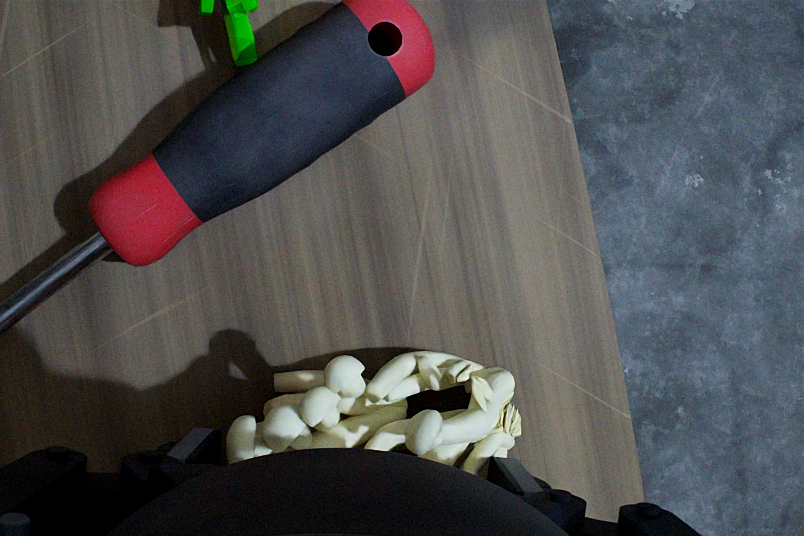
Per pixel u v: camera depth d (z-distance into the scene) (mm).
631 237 1134
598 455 226
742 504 1126
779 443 1135
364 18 196
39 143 220
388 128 227
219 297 221
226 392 220
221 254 222
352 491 66
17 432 215
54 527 147
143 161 200
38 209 219
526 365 226
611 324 229
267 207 223
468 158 228
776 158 1157
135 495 147
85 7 223
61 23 222
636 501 226
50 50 221
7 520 113
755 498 1128
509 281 227
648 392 1125
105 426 217
